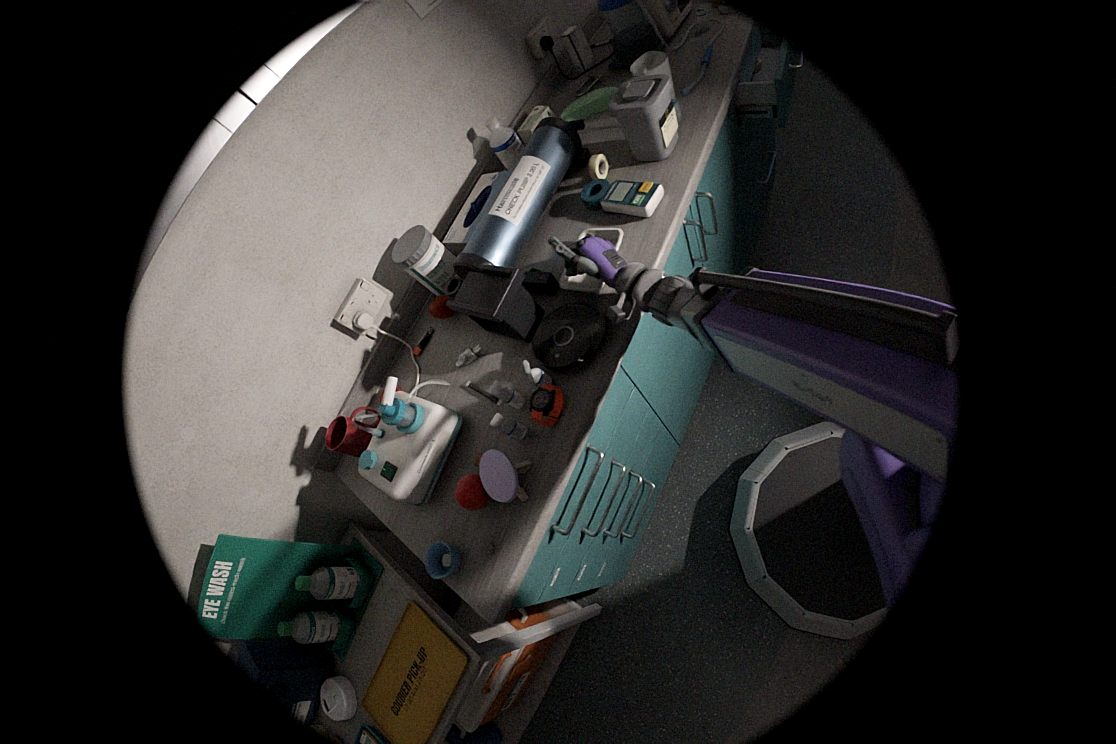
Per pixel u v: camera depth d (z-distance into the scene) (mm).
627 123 702
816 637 947
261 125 583
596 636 1259
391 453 675
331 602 844
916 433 201
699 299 459
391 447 681
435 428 670
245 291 656
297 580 738
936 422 176
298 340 763
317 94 639
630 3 868
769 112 849
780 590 870
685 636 1129
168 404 589
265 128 591
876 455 277
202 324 610
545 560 682
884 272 1224
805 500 921
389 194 829
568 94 1058
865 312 229
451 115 884
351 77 676
